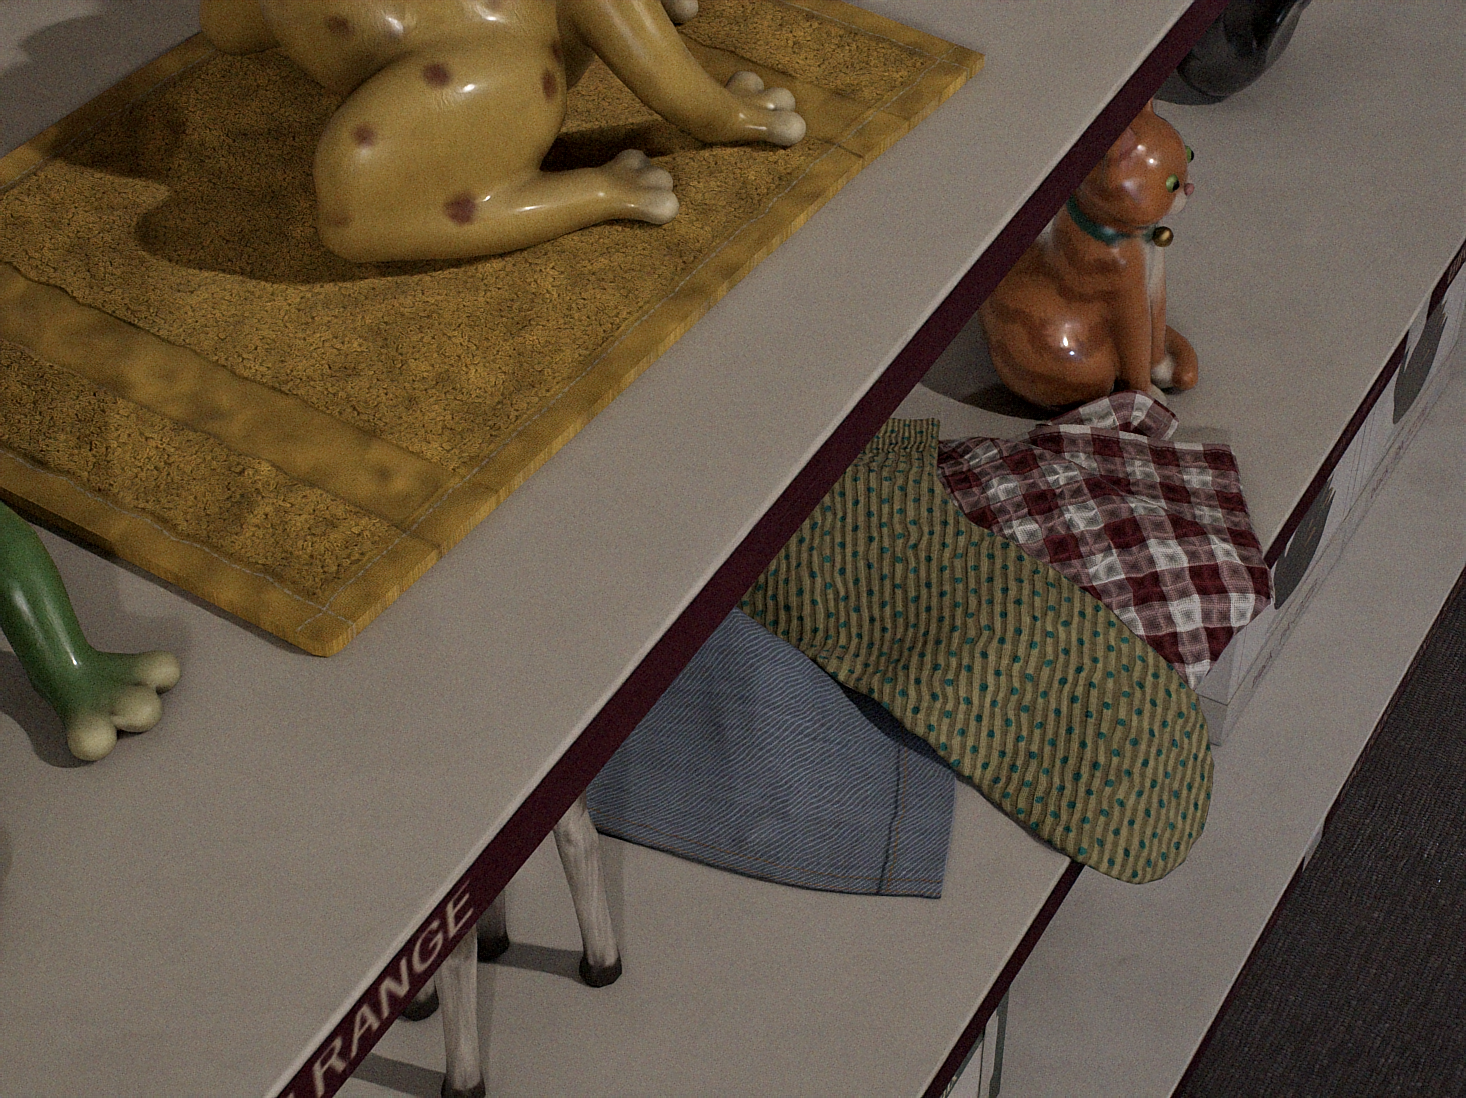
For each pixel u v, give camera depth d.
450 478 0.659
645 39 0.716
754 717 1.061
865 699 1.088
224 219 0.734
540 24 0.715
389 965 0.559
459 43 0.700
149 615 0.631
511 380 0.685
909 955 1.009
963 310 0.732
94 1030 0.546
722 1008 0.992
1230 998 1.451
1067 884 1.049
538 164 0.721
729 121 0.748
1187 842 1.070
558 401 0.679
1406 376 1.674
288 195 0.742
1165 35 0.808
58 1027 0.547
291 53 0.718
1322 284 1.298
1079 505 1.123
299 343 0.696
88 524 0.647
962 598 1.090
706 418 0.681
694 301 0.708
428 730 0.605
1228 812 1.532
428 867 0.576
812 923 1.020
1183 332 1.273
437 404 0.678
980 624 1.080
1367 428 1.625
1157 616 1.095
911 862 1.037
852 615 1.109
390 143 0.688
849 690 1.087
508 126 0.702
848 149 0.756
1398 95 1.412
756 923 1.020
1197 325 1.276
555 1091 0.966
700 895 1.030
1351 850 2.112
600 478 0.665
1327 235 1.326
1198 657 1.094
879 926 1.019
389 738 0.603
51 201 0.740
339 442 0.668
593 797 1.062
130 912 0.568
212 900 0.570
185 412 0.676
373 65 0.704
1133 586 1.100
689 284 0.713
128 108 0.771
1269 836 1.519
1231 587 1.107
